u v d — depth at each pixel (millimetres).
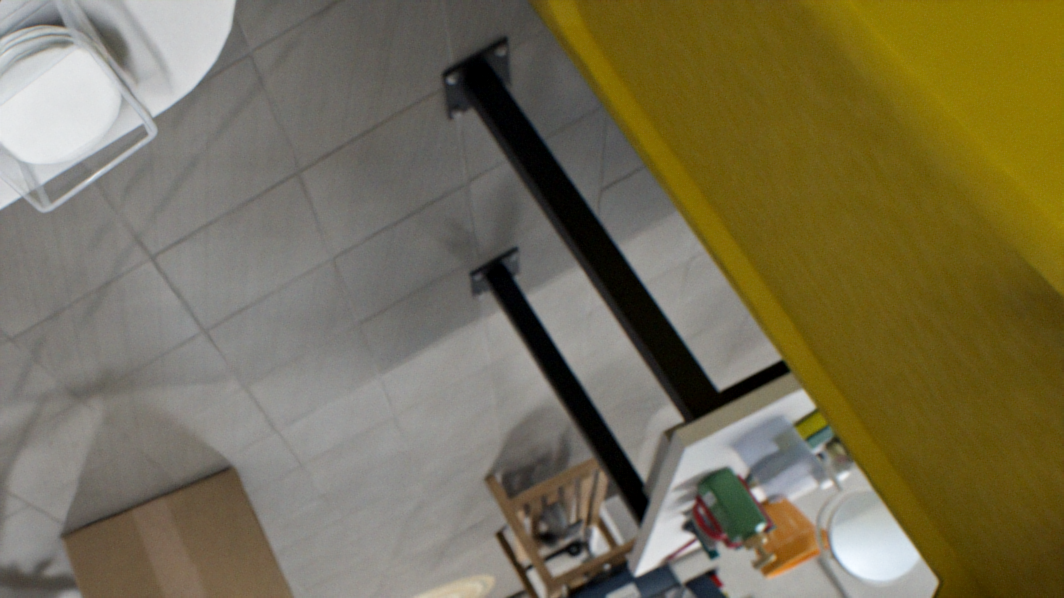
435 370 2659
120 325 1900
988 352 500
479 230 2128
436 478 3443
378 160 1781
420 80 1642
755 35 542
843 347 816
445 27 1559
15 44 371
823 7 371
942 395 623
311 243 1919
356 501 3318
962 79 331
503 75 1706
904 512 915
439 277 2234
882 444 909
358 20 1474
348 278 2082
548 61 1730
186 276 1849
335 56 1518
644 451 4225
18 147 399
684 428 1353
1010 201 328
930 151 359
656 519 1692
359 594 4410
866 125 468
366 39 1514
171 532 2596
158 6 394
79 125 402
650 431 3996
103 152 1498
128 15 392
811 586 5925
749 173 758
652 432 4020
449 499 3715
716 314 3143
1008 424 540
